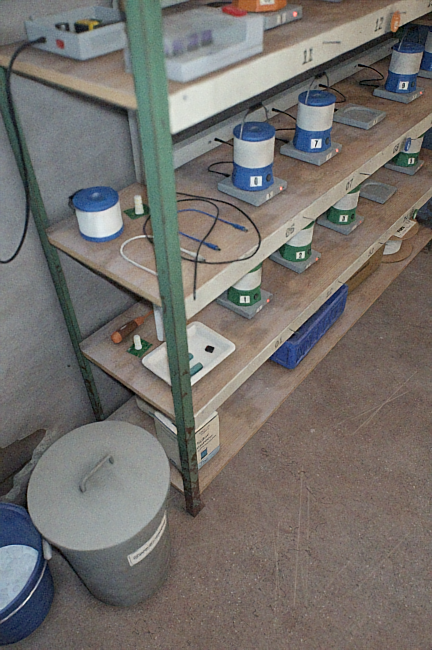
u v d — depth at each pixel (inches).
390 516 55.76
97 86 26.94
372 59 71.98
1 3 31.99
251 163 42.56
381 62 73.13
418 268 88.60
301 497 57.55
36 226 41.13
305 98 47.09
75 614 49.03
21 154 33.25
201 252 39.04
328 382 69.93
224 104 28.97
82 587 50.82
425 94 63.34
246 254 38.83
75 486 40.34
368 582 50.77
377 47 72.57
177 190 46.28
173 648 46.82
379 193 71.64
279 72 31.78
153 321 53.56
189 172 48.86
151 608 49.33
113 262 38.26
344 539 53.97
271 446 62.52
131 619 48.65
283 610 49.00
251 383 64.87
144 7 21.99
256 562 52.34
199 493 53.80
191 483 50.75
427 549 53.06
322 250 62.59
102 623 48.43
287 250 59.11
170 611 49.11
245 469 60.24
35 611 45.78
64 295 45.45
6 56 30.95
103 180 44.95
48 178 40.38
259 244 39.59
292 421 65.22
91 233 39.83
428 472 59.63
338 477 59.32
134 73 24.41
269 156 42.73
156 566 46.63
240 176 43.92
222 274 37.26
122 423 45.26
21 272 42.28
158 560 46.37
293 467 60.37
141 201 42.77
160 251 31.38
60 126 39.15
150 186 28.45
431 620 48.16
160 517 42.11
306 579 51.07
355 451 61.86
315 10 38.47
